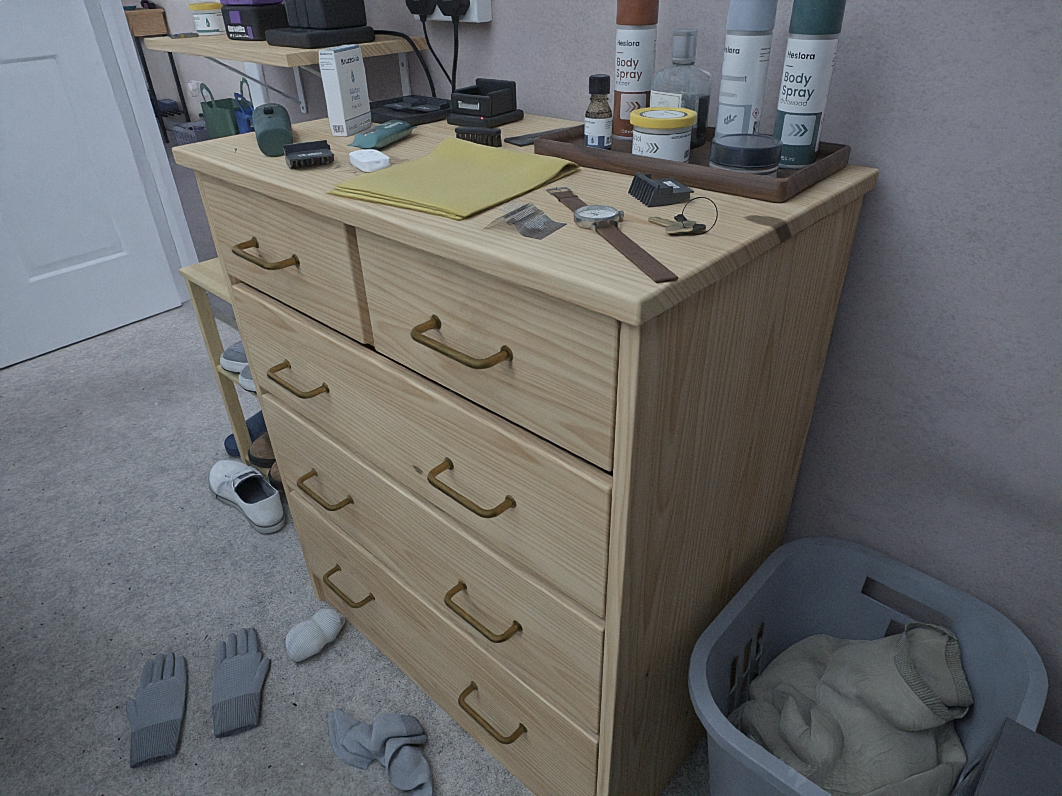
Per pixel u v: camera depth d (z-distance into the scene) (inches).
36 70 77.76
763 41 26.89
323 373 35.00
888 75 27.49
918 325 30.73
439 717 44.80
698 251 20.86
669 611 29.81
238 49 41.02
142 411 76.62
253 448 64.45
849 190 26.54
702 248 21.06
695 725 40.70
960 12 25.07
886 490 35.19
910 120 27.62
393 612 42.59
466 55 42.49
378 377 31.10
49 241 84.42
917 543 35.22
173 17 181.03
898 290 30.70
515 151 29.46
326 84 34.52
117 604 53.36
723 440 27.22
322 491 42.29
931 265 29.33
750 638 35.04
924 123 27.33
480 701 38.89
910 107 27.43
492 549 31.01
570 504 25.02
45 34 77.11
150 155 90.75
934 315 30.09
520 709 35.58
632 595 26.01
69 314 88.84
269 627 51.21
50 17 76.92
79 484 65.97
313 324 34.23
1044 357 27.83
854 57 28.05
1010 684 30.84
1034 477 30.00
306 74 54.99
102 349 89.40
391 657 48.07
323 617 49.24
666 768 39.31
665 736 36.66
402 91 47.65
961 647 33.68
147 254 93.63
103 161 85.83
